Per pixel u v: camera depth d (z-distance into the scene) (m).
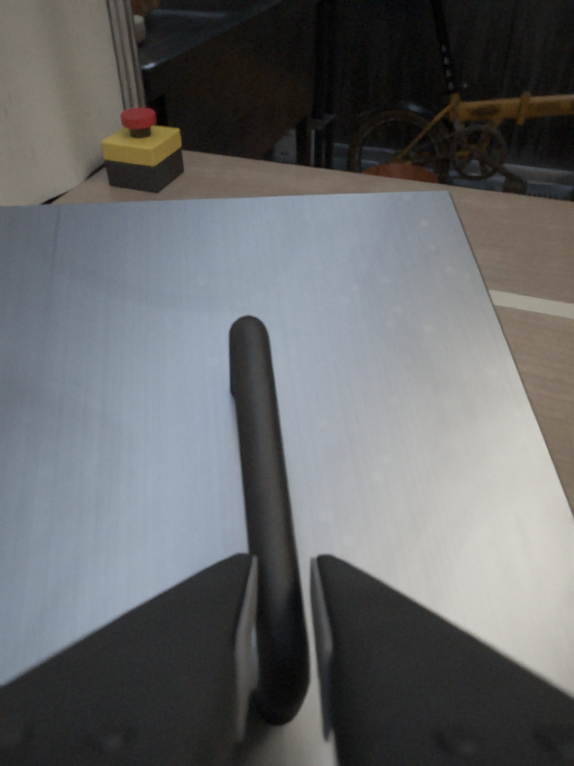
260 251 0.243
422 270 0.242
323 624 0.099
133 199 0.766
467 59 2.579
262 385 0.165
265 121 1.513
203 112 1.228
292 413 0.205
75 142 0.781
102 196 0.773
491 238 0.678
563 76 2.497
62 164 0.767
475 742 0.063
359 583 0.119
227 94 1.305
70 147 0.772
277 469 0.153
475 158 2.278
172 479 0.190
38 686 0.075
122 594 0.171
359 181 0.795
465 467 0.197
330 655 0.095
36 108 0.714
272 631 0.132
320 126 1.892
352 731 0.072
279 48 1.498
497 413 0.208
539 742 0.064
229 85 1.304
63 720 0.067
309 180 0.800
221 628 0.098
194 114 1.198
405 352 0.220
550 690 0.076
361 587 0.116
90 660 0.082
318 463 0.195
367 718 0.072
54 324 0.219
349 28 2.666
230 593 0.114
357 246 0.247
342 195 0.263
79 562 0.175
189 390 0.207
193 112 1.193
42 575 0.173
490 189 2.695
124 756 0.062
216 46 1.208
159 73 1.052
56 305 0.224
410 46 2.625
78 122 0.784
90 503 0.185
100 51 0.792
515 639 0.170
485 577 0.178
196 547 0.179
